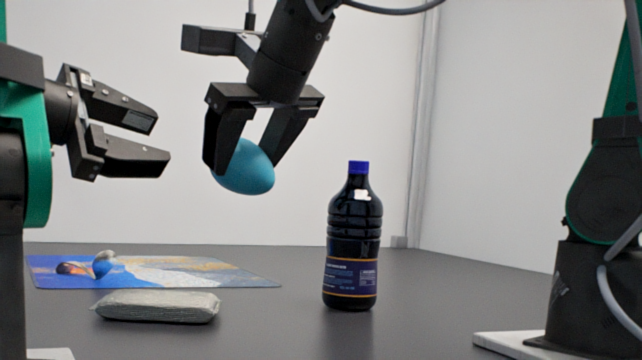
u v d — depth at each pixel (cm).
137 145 67.7
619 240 53.8
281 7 66.0
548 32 123.5
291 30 66.2
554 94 122.5
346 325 70.8
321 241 156.4
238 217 148.5
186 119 140.7
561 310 59.2
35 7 127.3
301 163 151.1
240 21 140.7
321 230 155.8
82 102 68.5
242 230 149.3
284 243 153.3
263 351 58.4
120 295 69.3
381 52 152.7
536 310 85.6
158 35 135.7
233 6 139.7
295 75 69.0
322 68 148.7
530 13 127.5
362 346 62.0
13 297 41.6
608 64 111.8
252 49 71.6
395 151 158.5
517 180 131.6
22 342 43.0
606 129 53.8
